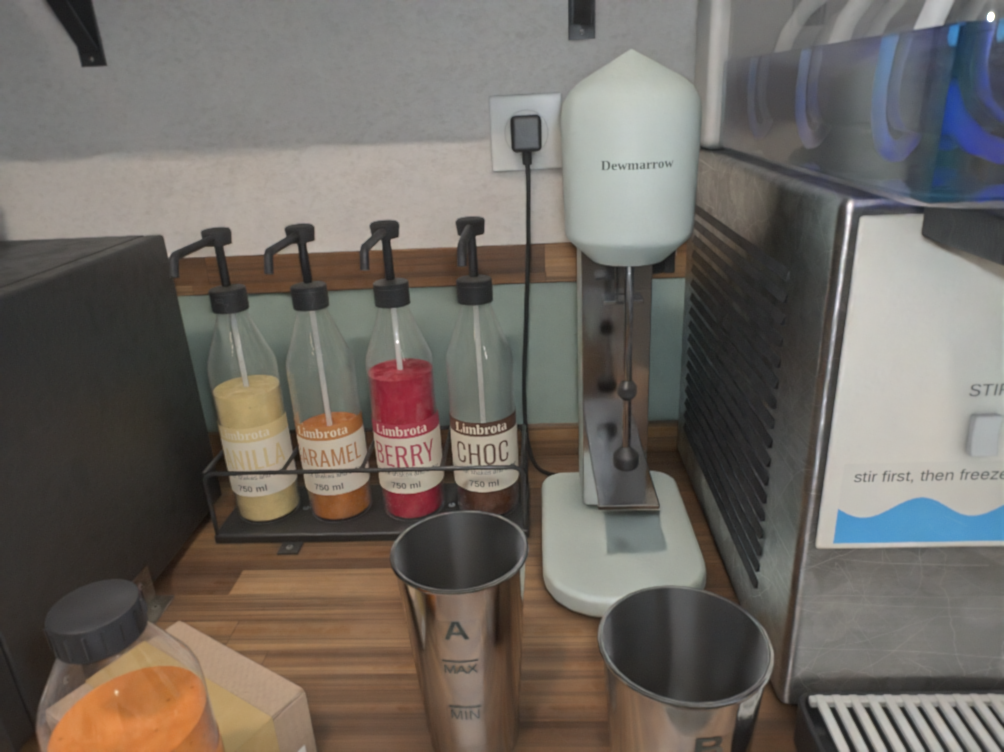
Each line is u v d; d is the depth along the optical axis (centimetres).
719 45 67.9
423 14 79.1
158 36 81.0
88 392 63.6
